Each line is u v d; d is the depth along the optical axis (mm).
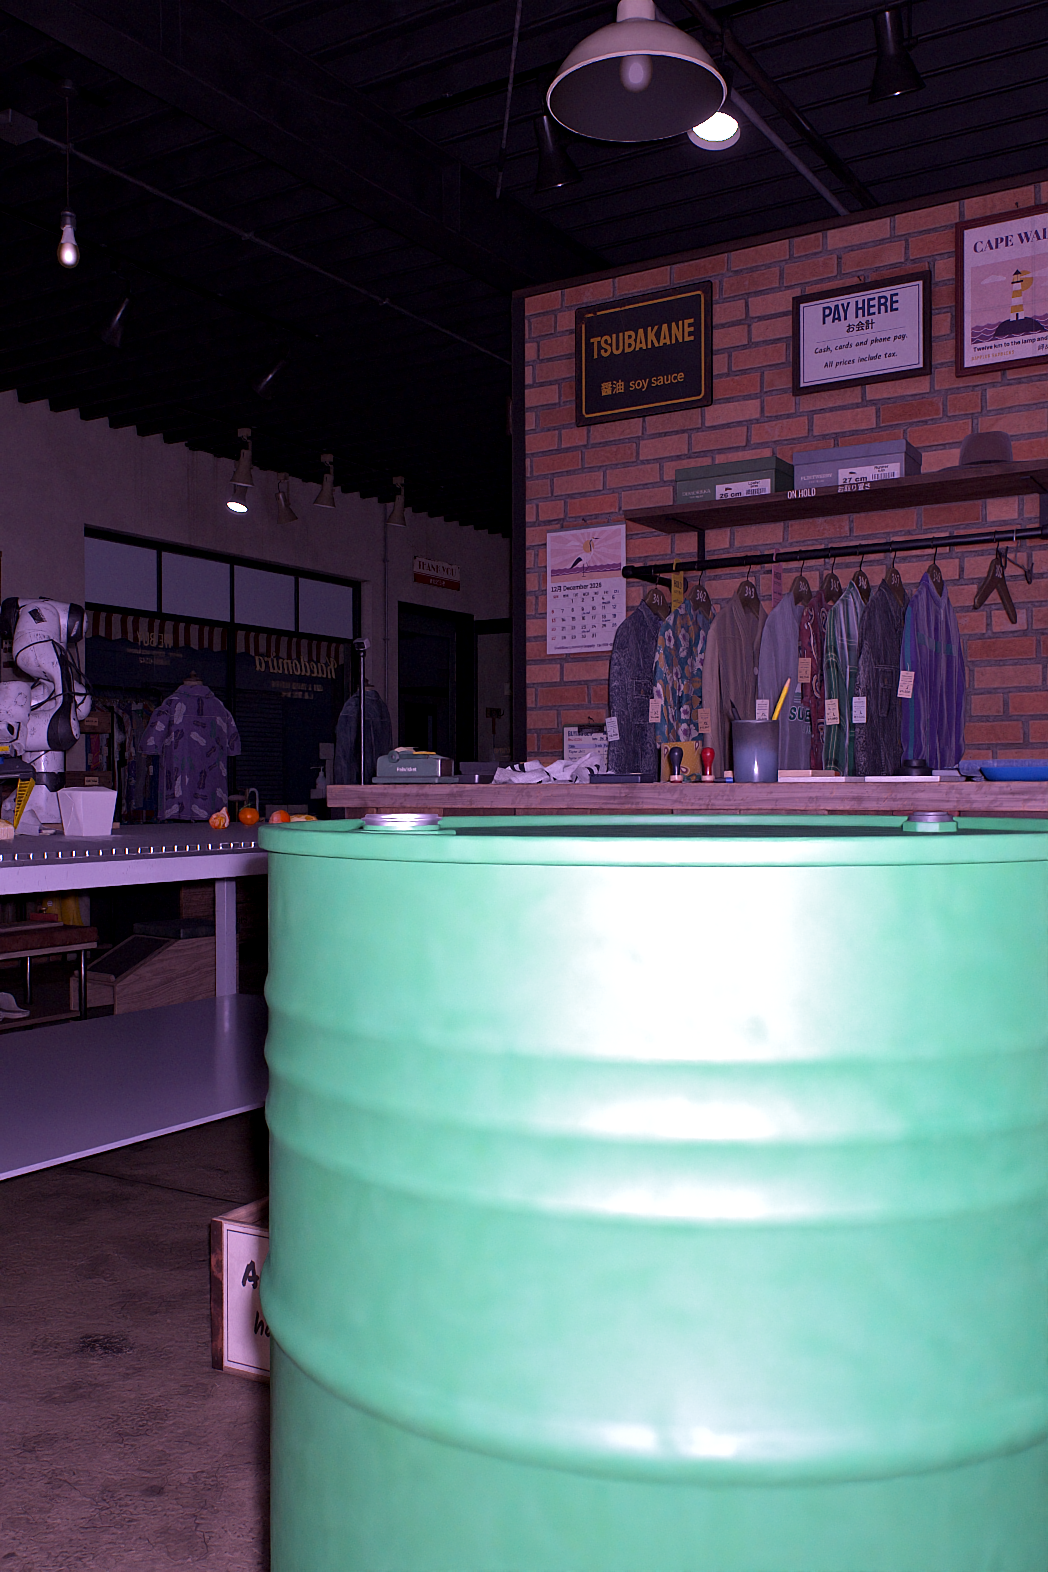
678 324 4436
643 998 687
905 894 692
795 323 4210
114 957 5266
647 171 4524
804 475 3946
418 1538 740
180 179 4540
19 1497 1784
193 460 8151
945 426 3996
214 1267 2166
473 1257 720
